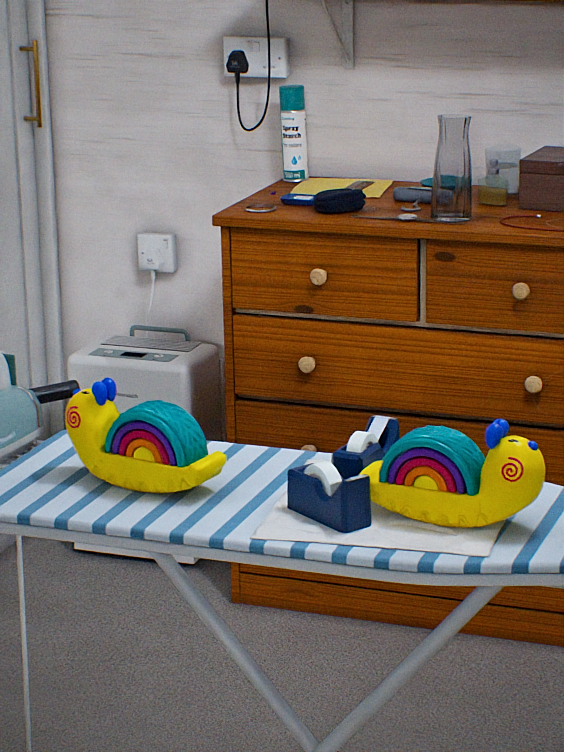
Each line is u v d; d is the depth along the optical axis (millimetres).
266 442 4080
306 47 4281
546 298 3774
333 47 4258
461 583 2171
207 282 4527
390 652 3963
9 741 3624
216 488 2408
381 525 2272
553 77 4103
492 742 3582
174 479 2364
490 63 4143
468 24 4137
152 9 4386
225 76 4368
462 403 3898
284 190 4186
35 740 3626
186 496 2383
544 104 4126
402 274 3867
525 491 2214
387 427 2446
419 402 3930
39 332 4662
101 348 4414
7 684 3857
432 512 2265
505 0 4094
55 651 4001
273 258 3957
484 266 3801
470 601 2276
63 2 4460
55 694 3810
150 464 2378
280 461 2500
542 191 3920
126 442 2393
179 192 4489
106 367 4340
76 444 2441
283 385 4029
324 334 3964
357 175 4321
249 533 2260
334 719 3683
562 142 4135
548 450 3860
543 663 3899
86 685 3845
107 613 4181
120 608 4205
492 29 4121
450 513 2255
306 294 3953
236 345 4042
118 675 3886
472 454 2255
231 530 2271
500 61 4134
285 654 3964
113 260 4600
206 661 3940
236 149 4408
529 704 3727
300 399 4024
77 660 3957
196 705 3751
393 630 4066
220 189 4450
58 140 4563
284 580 4160
